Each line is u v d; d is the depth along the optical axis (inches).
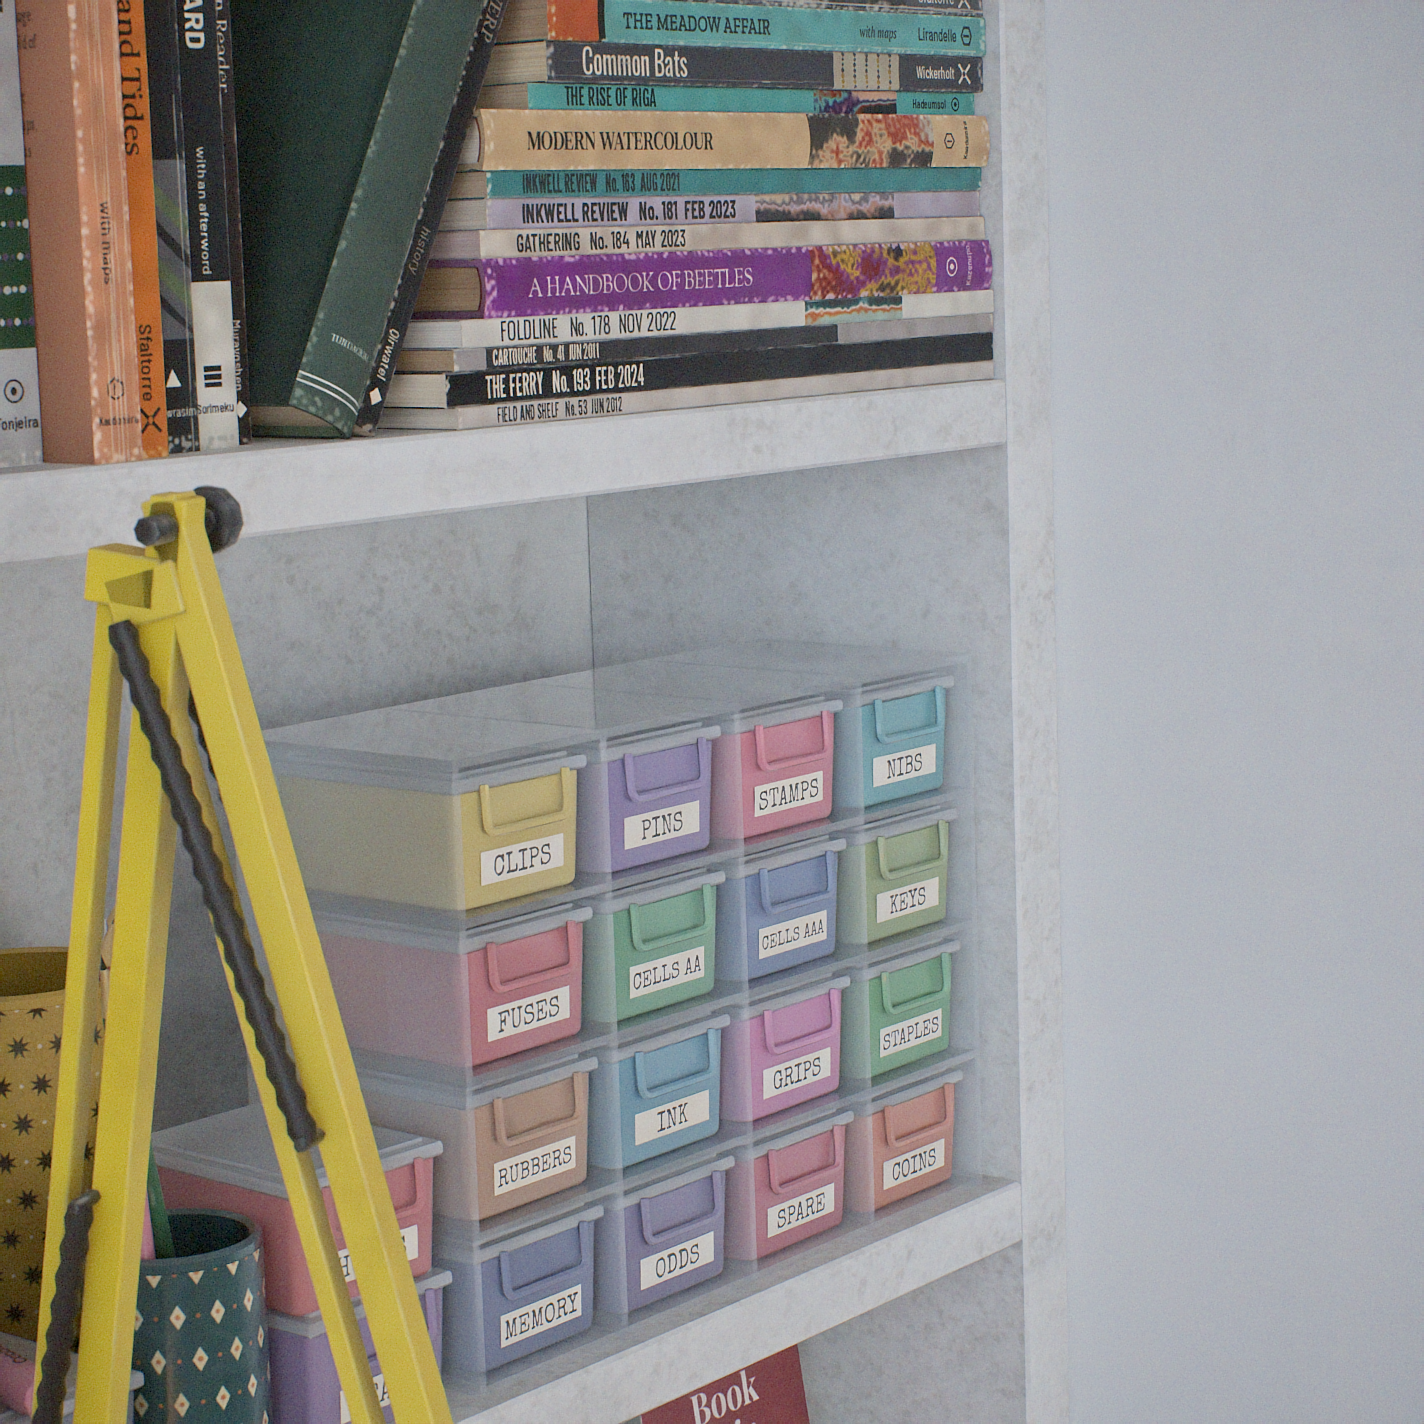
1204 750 48.74
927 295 47.24
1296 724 47.67
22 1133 41.78
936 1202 49.52
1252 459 47.56
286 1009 32.61
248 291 39.13
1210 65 47.15
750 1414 51.28
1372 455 46.31
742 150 43.85
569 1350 43.45
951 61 47.49
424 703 51.80
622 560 54.11
